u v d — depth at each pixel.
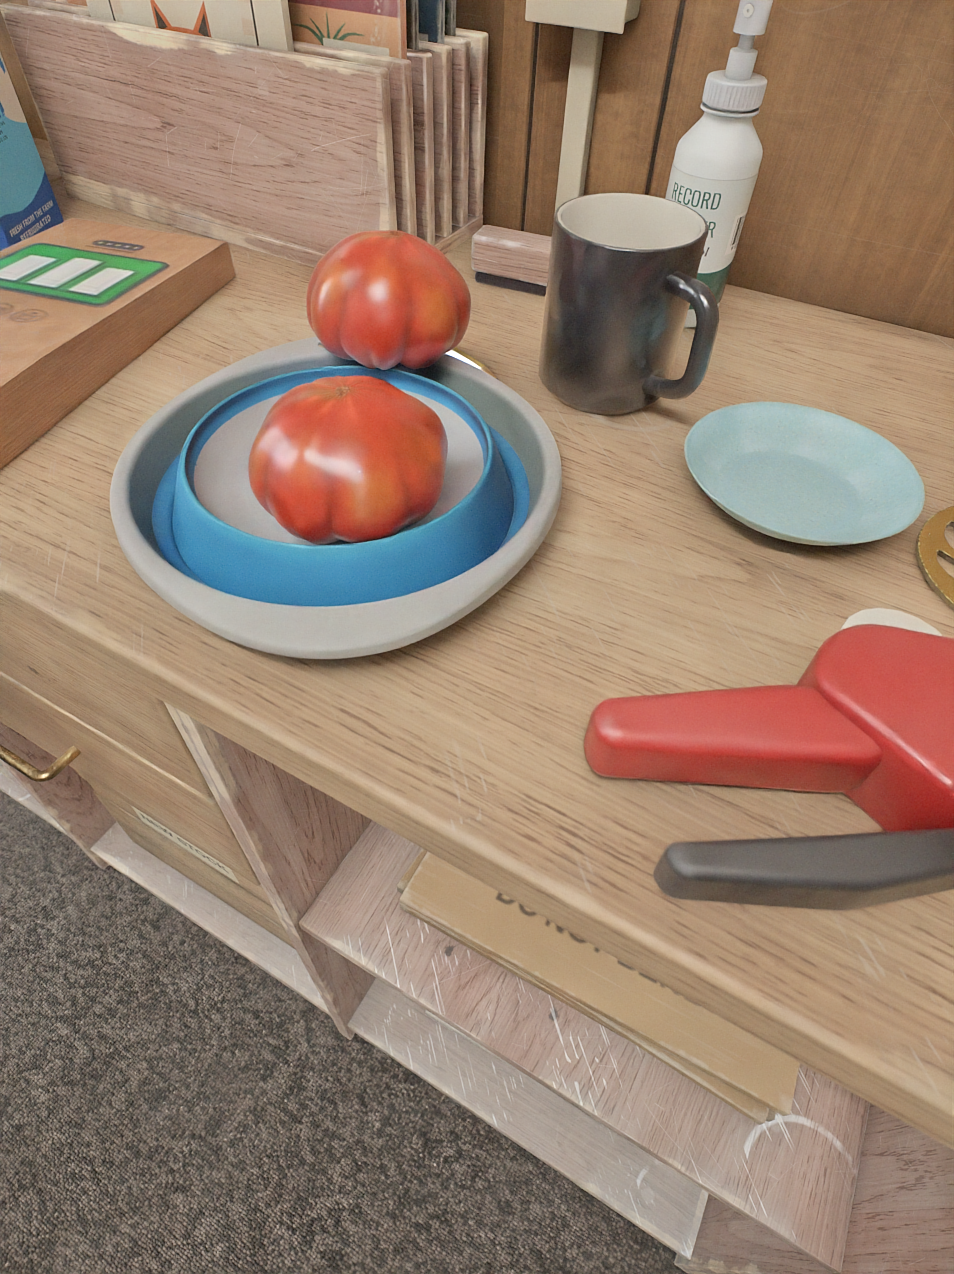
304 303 0.513
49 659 0.424
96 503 0.365
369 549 0.300
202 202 0.565
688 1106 0.534
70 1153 0.875
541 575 0.337
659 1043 0.533
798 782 0.250
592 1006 0.548
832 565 0.346
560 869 0.244
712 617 0.322
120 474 0.337
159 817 0.582
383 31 0.456
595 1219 0.845
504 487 0.354
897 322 0.513
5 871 1.101
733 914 0.236
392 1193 0.857
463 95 0.512
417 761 0.271
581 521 0.363
